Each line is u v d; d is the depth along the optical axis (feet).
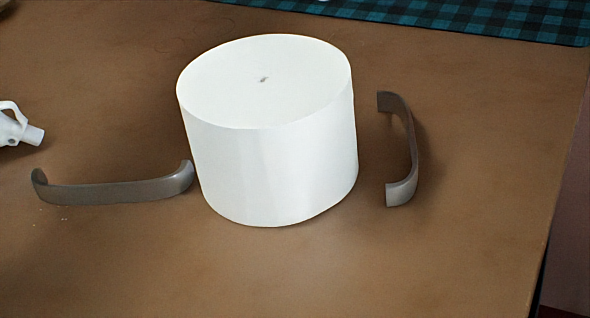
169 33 2.707
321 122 1.704
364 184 1.944
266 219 1.830
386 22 2.614
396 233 1.790
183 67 2.505
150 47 2.636
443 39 2.497
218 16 2.779
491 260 1.694
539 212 1.803
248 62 1.876
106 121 2.287
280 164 1.716
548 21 2.518
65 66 2.583
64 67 2.578
